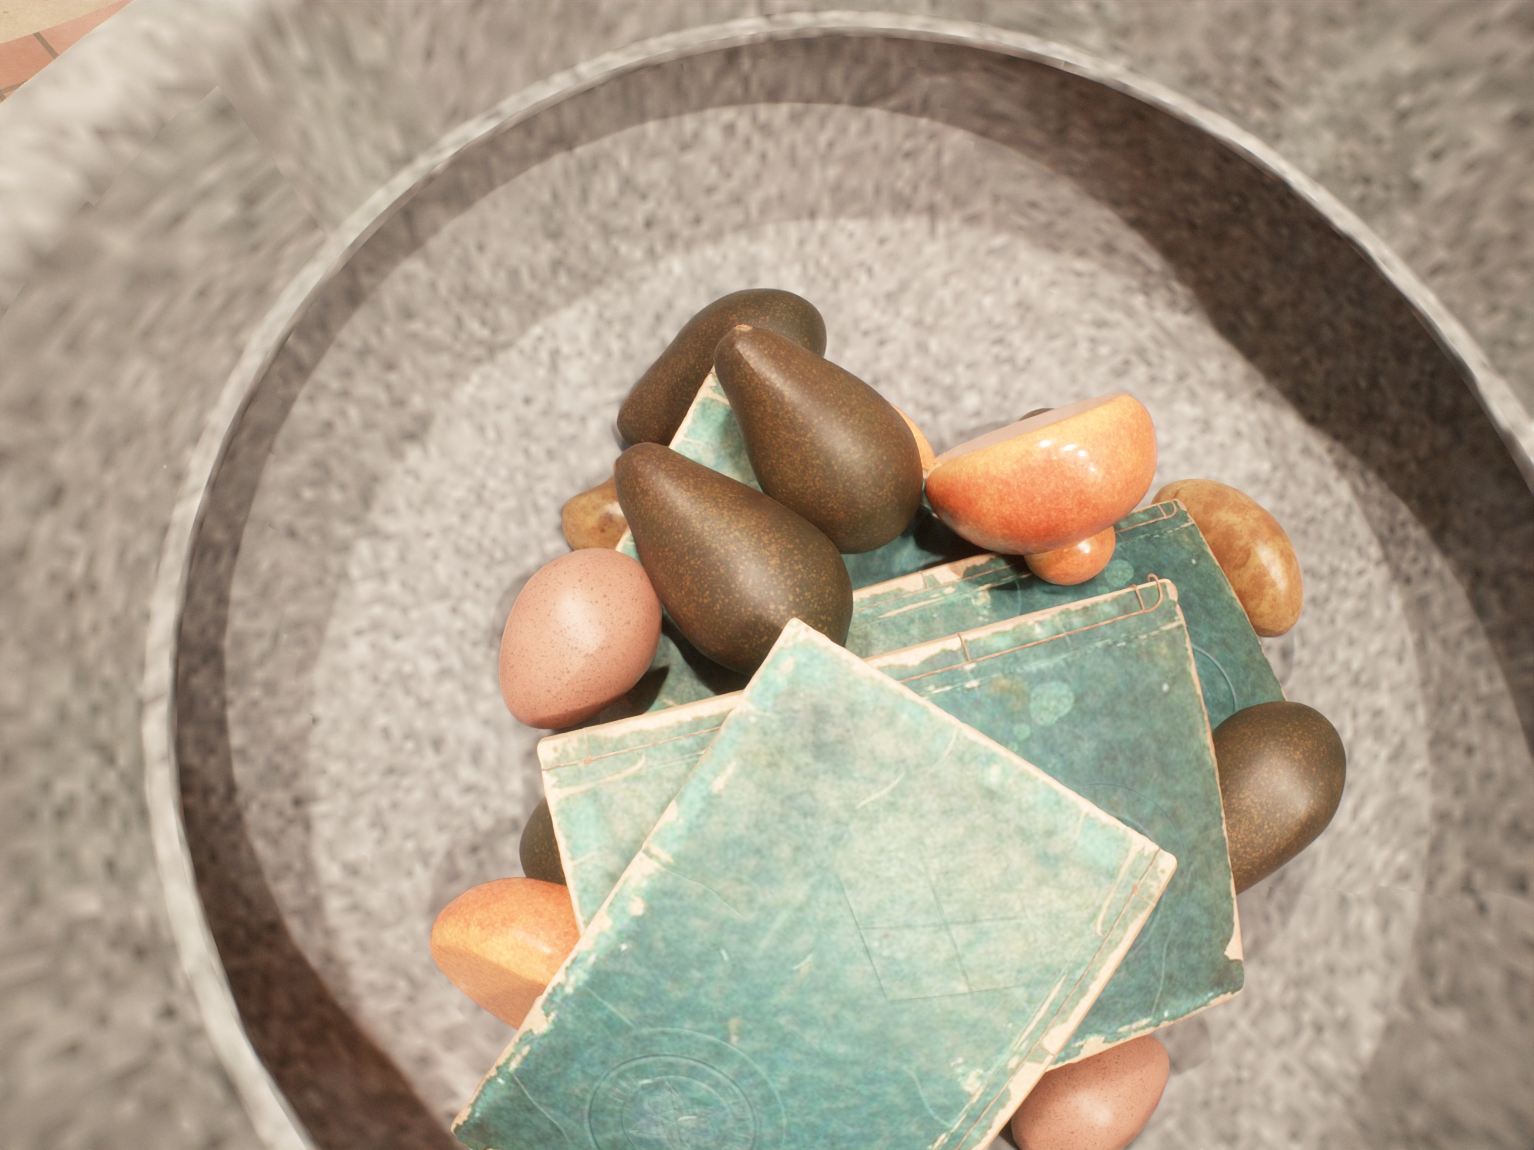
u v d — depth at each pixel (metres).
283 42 0.221
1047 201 0.430
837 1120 0.256
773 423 0.341
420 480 0.415
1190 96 0.312
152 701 0.236
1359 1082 0.291
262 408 0.332
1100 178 0.408
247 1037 0.209
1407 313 0.331
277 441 0.345
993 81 0.385
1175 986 0.266
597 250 0.429
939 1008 0.262
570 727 0.460
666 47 0.315
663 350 0.471
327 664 0.375
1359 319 0.355
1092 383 0.473
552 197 0.399
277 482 0.349
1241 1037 0.341
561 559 0.348
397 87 0.267
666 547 0.340
